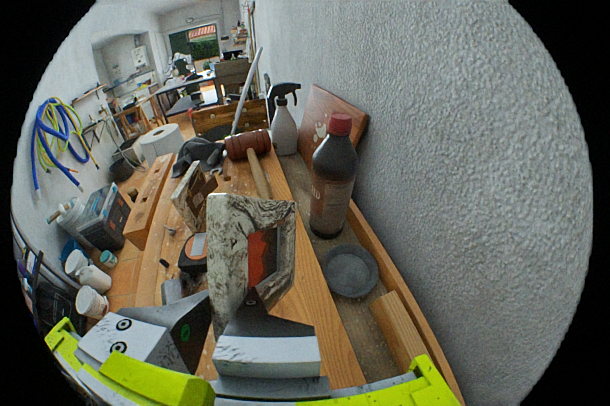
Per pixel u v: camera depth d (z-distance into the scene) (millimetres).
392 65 224
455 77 142
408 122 235
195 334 78
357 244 379
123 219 1337
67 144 938
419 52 170
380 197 352
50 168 783
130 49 2506
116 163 1875
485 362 136
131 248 1243
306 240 334
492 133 126
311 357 52
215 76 1984
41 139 508
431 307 255
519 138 98
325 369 195
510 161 115
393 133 274
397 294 249
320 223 353
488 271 153
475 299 172
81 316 705
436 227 231
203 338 85
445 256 219
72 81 842
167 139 771
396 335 214
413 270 294
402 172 277
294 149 611
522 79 71
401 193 291
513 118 98
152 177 480
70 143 1041
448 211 207
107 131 1748
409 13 149
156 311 69
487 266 155
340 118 226
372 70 268
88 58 978
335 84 396
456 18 99
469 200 174
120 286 1008
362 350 243
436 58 152
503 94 98
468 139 156
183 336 67
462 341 187
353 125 346
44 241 658
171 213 379
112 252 1198
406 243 304
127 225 352
